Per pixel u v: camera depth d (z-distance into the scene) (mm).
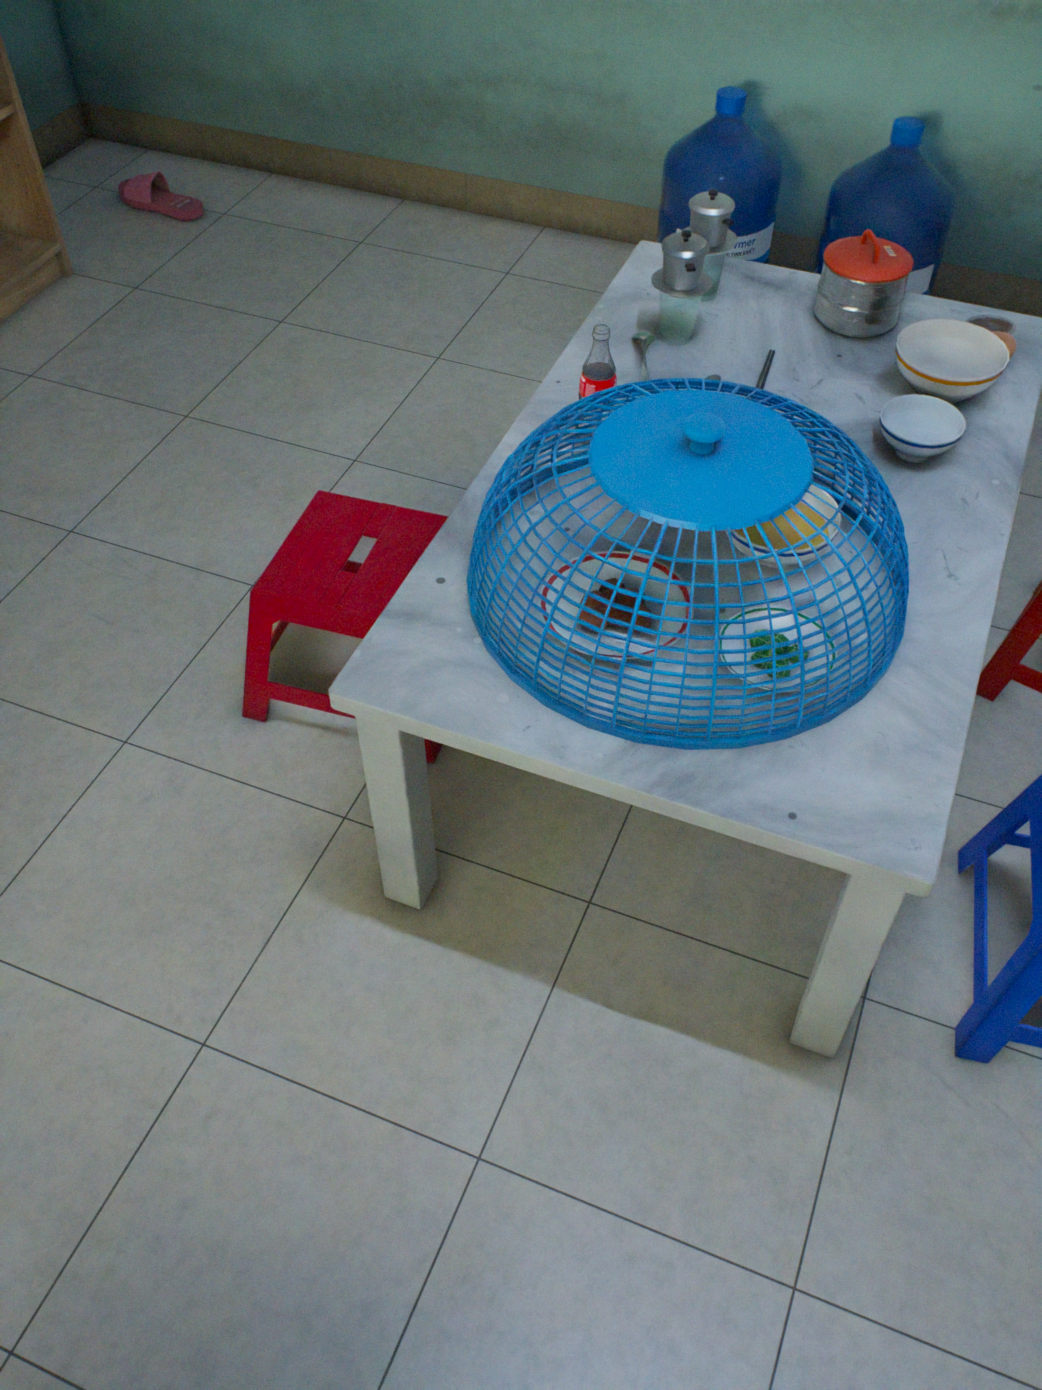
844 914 1345
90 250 3000
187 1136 1514
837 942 1388
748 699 1384
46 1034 1606
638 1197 1463
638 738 1335
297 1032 1607
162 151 3365
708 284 1814
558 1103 1541
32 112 3205
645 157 2846
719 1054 1585
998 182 2586
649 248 2076
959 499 1623
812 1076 1565
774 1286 1395
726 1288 1394
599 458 1359
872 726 1357
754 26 2555
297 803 1859
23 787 1881
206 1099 1546
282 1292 1392
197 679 2033
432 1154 1498
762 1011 1626
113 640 2095
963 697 1385
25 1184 1474
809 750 1334
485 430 2498
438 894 1749
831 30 2504
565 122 2861
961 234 2692
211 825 1832
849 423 1738
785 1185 1472
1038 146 2508
